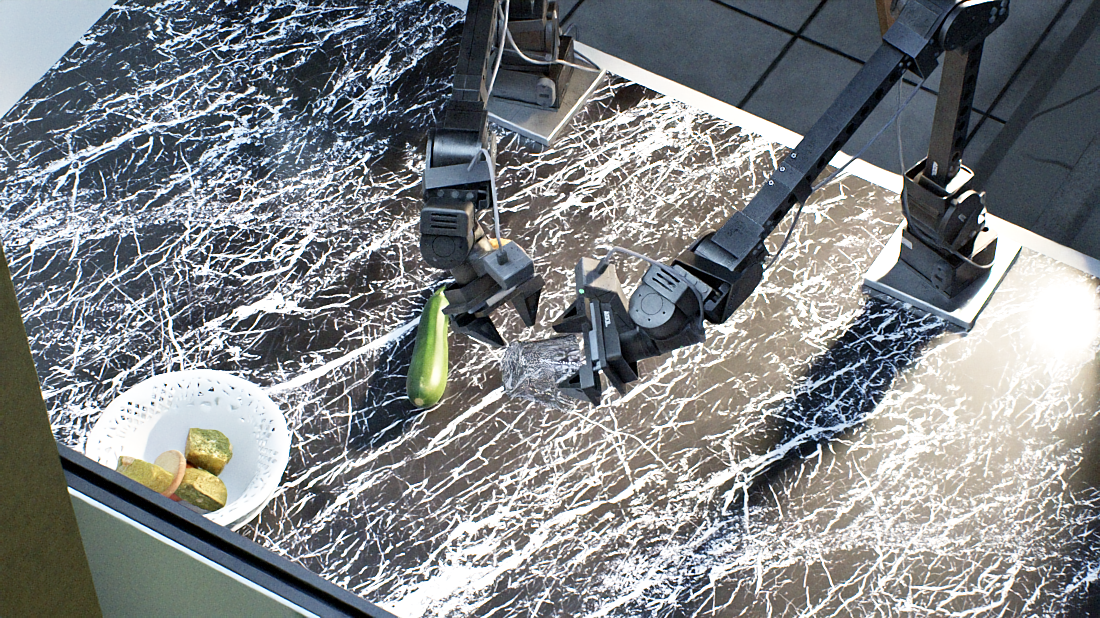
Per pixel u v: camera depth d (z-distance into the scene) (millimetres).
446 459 3598
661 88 4006
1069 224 5010
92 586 2325
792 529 3519
